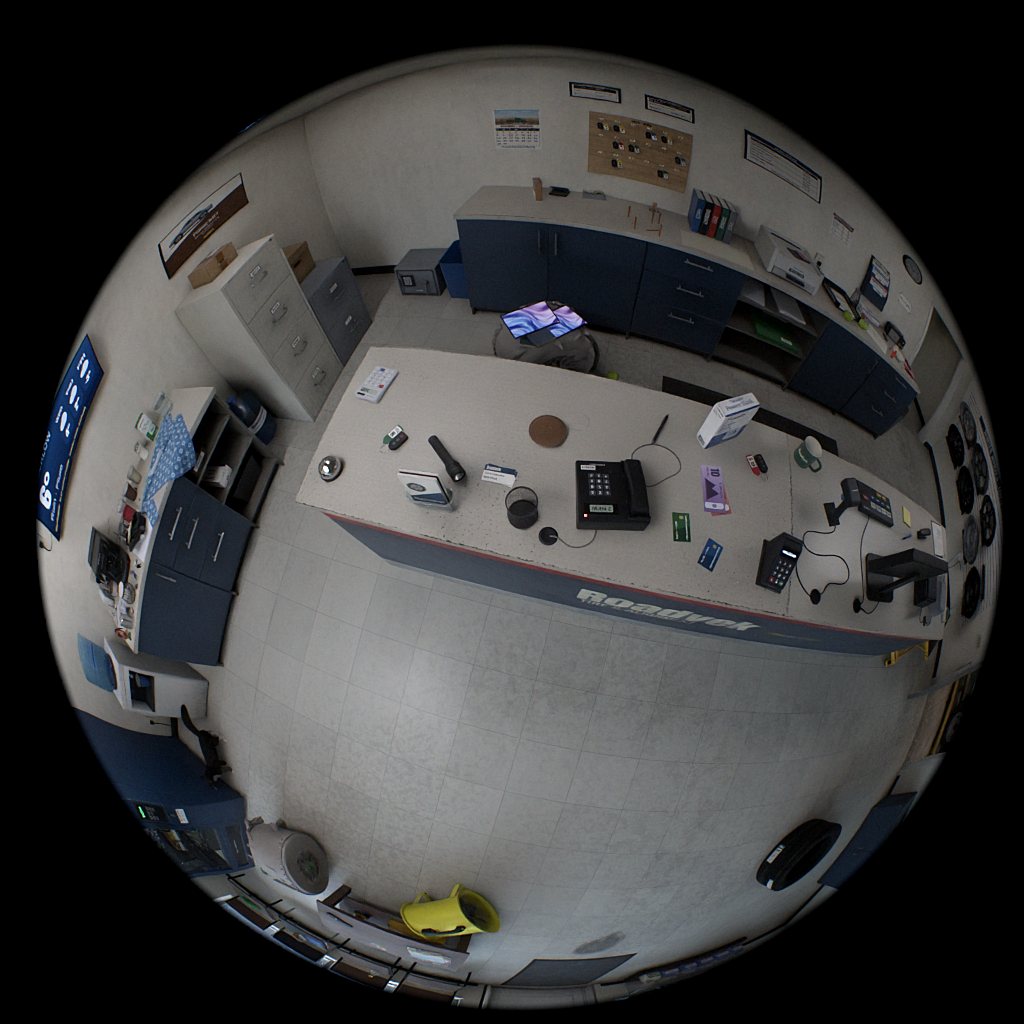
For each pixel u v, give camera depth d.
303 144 1.089
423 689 1.849
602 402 1.219
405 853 1.526
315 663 1.892
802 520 1.074
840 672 1.724
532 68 0.510
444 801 1.651
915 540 1.016
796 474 1.126
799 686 1.737
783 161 0.686
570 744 1.742
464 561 1.448
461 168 1.762
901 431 2.290
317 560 2.076
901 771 1.062
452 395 1.246
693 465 1.142
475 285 2.316
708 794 1.586
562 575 1.261
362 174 1.751
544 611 1.959
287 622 1.965
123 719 0.925
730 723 1.716
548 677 1.855
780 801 1.489
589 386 1.241
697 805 1.570
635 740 1.730
